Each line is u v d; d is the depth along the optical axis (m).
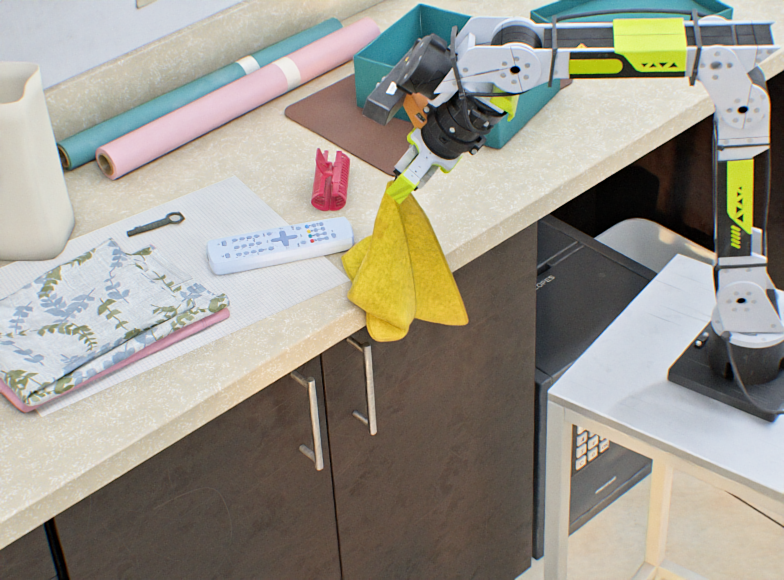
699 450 1.795
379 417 2.085
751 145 1.667
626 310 2.004
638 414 1.848
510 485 2.411
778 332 1.822
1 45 2.059
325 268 1.942
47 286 1.908
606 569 2.702
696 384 1.866
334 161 2.135
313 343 1.852
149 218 2.048
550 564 2.076
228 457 1.901
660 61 1.607
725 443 1.802
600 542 2.752
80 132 2.155
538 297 2.640
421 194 2.061
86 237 2.021
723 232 1.738
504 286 2.153
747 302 1.795
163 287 1.900
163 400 1.761
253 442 1.922
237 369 1.797
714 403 1.857
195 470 1.869
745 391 1.817
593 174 2.107
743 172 1.684
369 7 2.483
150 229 2.021
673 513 2.798
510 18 1.663
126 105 2.228
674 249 2.978
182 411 1.746
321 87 2.295
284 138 2.188
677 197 2.985
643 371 1.908
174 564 1.922
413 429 2.155
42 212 1.943
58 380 1.754
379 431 2.100
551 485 1.983
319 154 2.050
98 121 2.205
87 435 1.721
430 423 2.178
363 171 2.112
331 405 1.999
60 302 1.886
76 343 1.821
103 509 1.786
